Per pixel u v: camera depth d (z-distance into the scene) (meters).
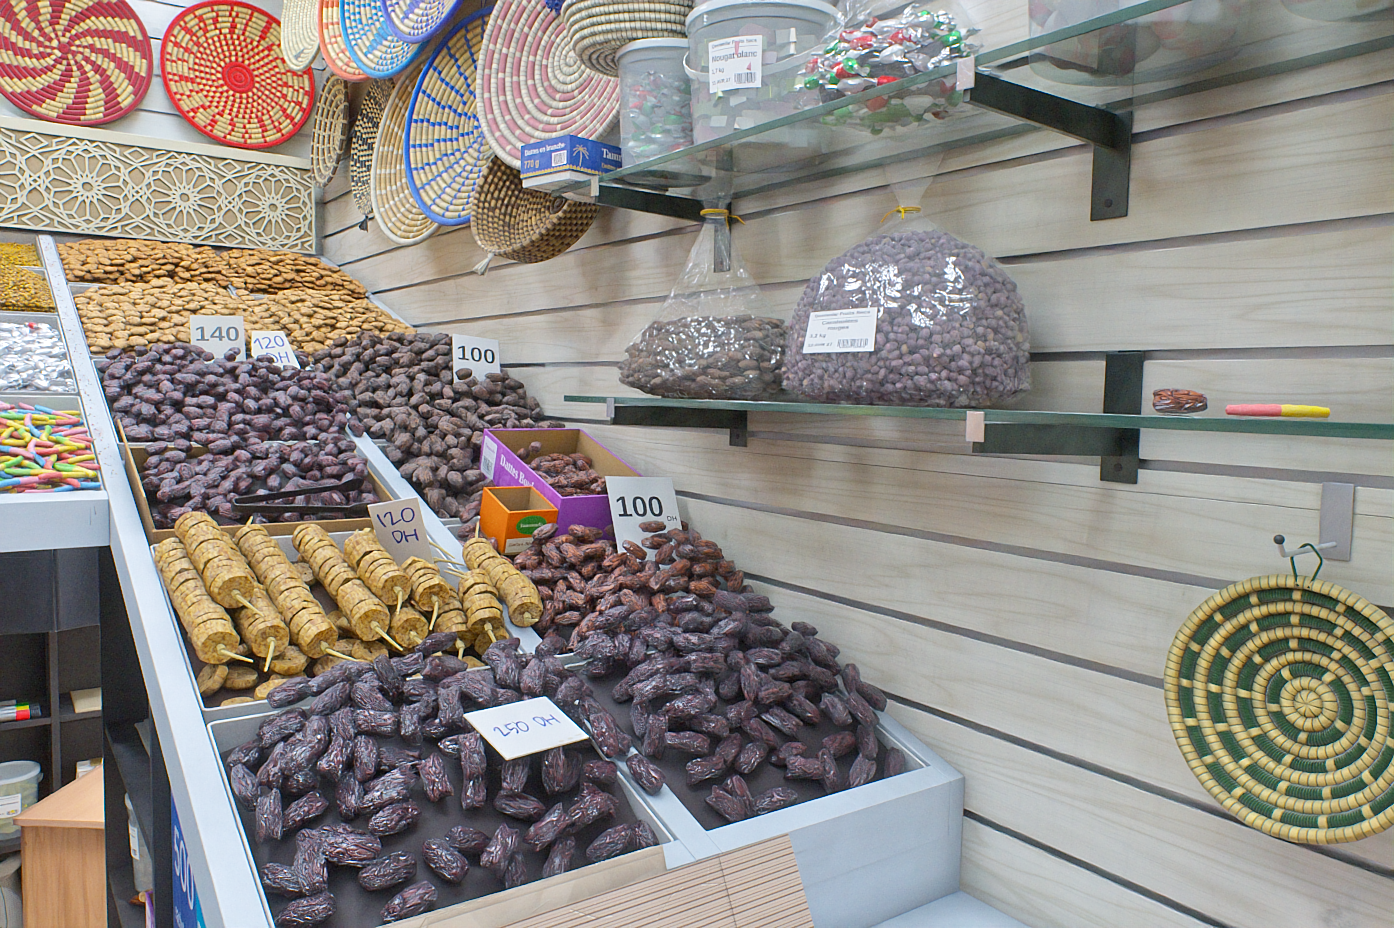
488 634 1.244
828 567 1.360
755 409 1.126
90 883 2.064
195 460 1.609
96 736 2.971
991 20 1.120
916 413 0.933
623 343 1.775
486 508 1.543
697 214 1.496
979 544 1.166
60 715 2.720
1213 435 0.931
